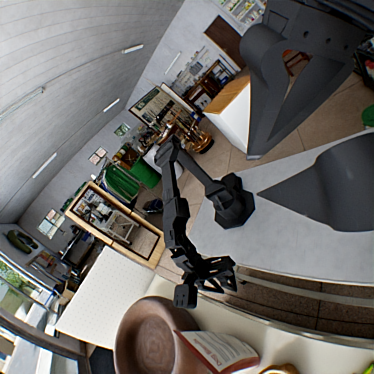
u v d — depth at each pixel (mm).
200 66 5159
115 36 2778
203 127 4073
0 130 1926
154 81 6741
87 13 1670
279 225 371
